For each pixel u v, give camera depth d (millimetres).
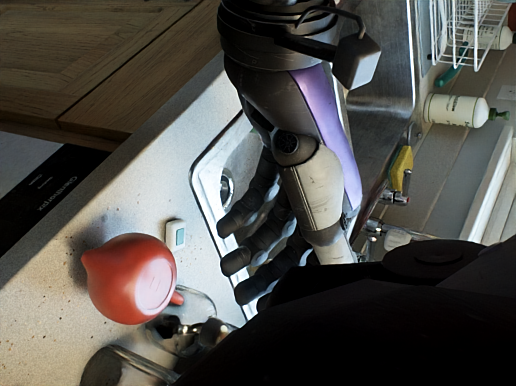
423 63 1364
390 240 926
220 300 784
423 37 1329
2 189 663
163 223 652
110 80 807
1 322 491
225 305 797
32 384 531
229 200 1080
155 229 642
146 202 621
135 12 1020
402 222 1270
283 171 454
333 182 457
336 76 307
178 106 658
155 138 617
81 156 670
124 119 710
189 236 698
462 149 1442
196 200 696
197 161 681
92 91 794
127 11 1031
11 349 504
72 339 564
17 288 499
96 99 771
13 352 507
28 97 829
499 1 1622
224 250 763
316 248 495
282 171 455
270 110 425
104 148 707
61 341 552
